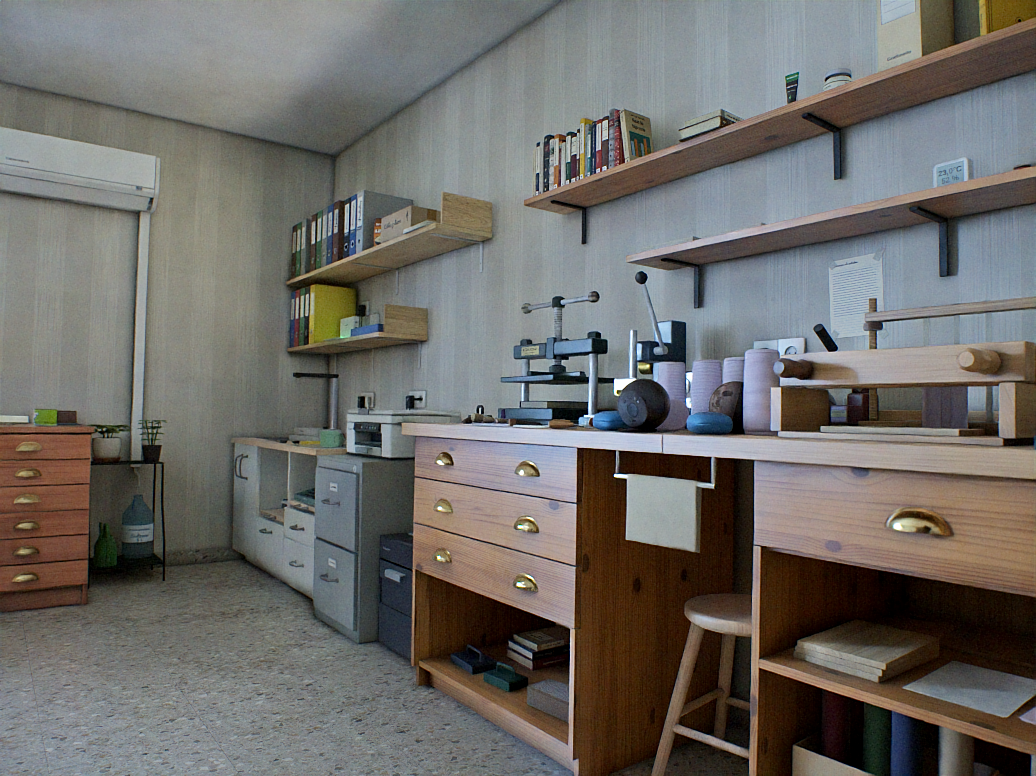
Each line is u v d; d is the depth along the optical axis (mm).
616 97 2645
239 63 3484
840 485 1253
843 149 1931
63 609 3181
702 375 1858
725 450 1378
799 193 2035
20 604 3141
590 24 2773
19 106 3714
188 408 4209
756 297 2141
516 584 1913
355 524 2852
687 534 1482
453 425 2166
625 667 1864
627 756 1864
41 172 3607
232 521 4348
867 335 1865
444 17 3060
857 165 1898
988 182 1449
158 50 3350
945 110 1719
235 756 1876
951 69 1570
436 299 3643
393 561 2753
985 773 1277
